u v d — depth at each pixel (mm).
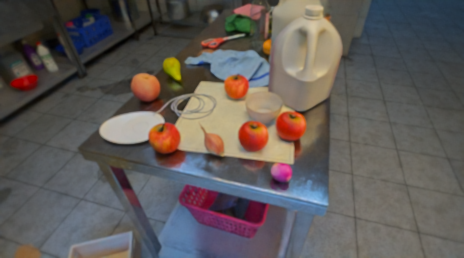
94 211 1377
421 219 1305
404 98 2129
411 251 1185
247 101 682
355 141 1749
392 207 1360
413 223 1290
